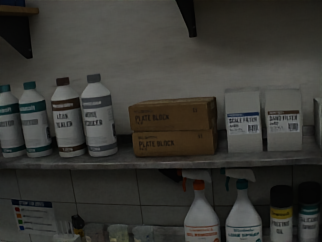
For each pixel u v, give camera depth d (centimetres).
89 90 107.4
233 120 97.2
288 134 94.1
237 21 107.6
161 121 101.4
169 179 122.8
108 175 128.9
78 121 112.6
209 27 110.2
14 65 131.5
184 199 122.8
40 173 136.9
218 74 112.3
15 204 143.1
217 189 119.0
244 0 105.8
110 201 130.8
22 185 140.6
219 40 110.2
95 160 106.5
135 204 128.3
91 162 104.8
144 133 103.1
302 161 88.1
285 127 94.0
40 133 115.5
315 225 100.4
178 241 120.0
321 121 89.9
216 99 114.0
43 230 141.6
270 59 107.2
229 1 107.0
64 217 138.0
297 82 106.3
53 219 139.0
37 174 137.4
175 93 117.2
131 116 104.2
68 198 135.6
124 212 130.1
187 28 106.3
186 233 109.5
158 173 123.5
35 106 113.9
